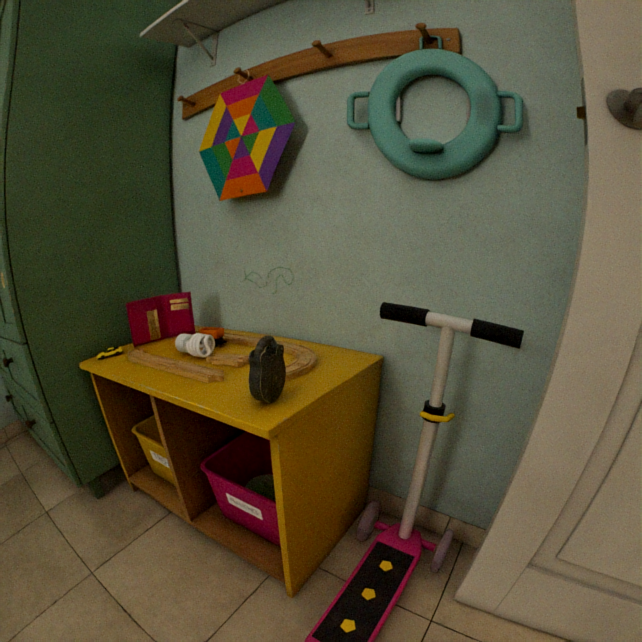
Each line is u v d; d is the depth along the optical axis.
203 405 0.517
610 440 0.399
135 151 0.614
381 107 0.412
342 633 0.607
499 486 0.747
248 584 0.780
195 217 0.809
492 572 0.630
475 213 0.485
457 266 0.560
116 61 0.352
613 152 0.190
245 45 0.409
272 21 0.337
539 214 0.423
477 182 0.448
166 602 0.719
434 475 0.838
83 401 0.832
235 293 0.884
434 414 0.602
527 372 0.589
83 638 0.604
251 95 0.480
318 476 0.650
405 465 0.874
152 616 0.683
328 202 0.615
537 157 0.360
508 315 0.556
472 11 0.186
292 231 0.696
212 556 0.846
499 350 0.600
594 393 0.375
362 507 0.986
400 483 0.913
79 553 0.810
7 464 1.146
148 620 0.673
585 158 0.232
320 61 0.390
